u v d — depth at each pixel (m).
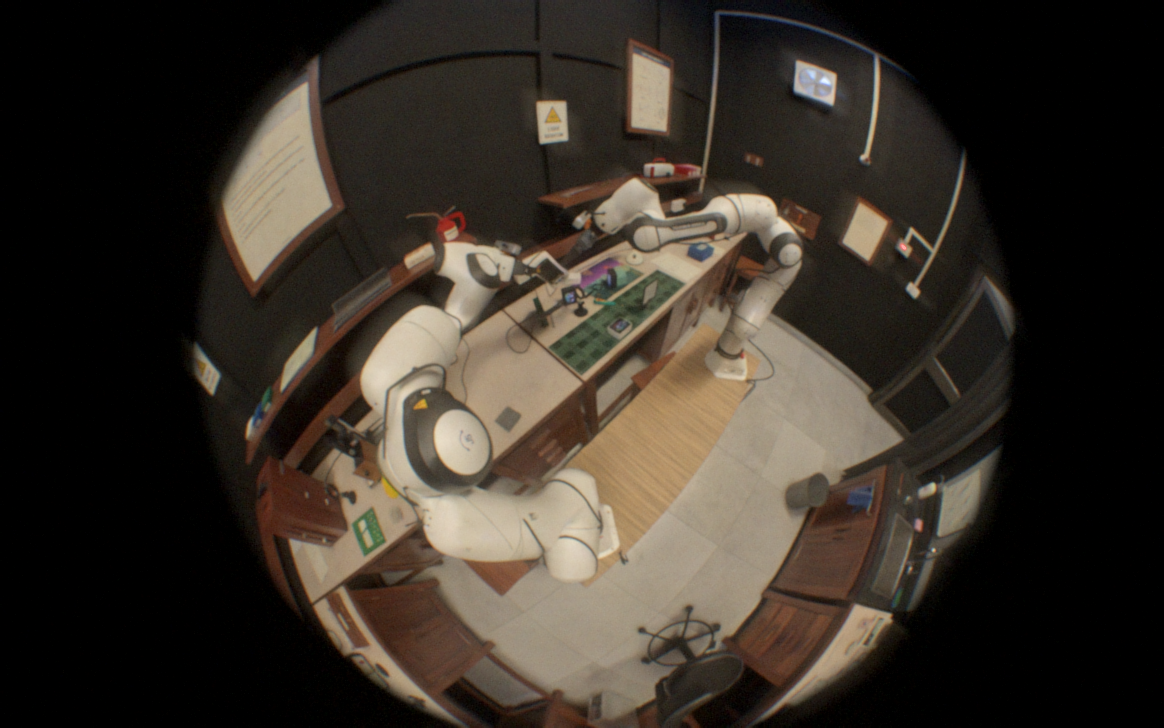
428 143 0.463
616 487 0.711
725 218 0.469
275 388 0.247
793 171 1.227
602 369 0.961
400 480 0.168
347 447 0.433
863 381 1.606
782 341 2.133
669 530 1.147
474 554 0.173
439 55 0.202
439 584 0.744
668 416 0.880
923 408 0.813
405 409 0.174
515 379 0.909
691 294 1.505
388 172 0.420
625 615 0.763
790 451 1.392
